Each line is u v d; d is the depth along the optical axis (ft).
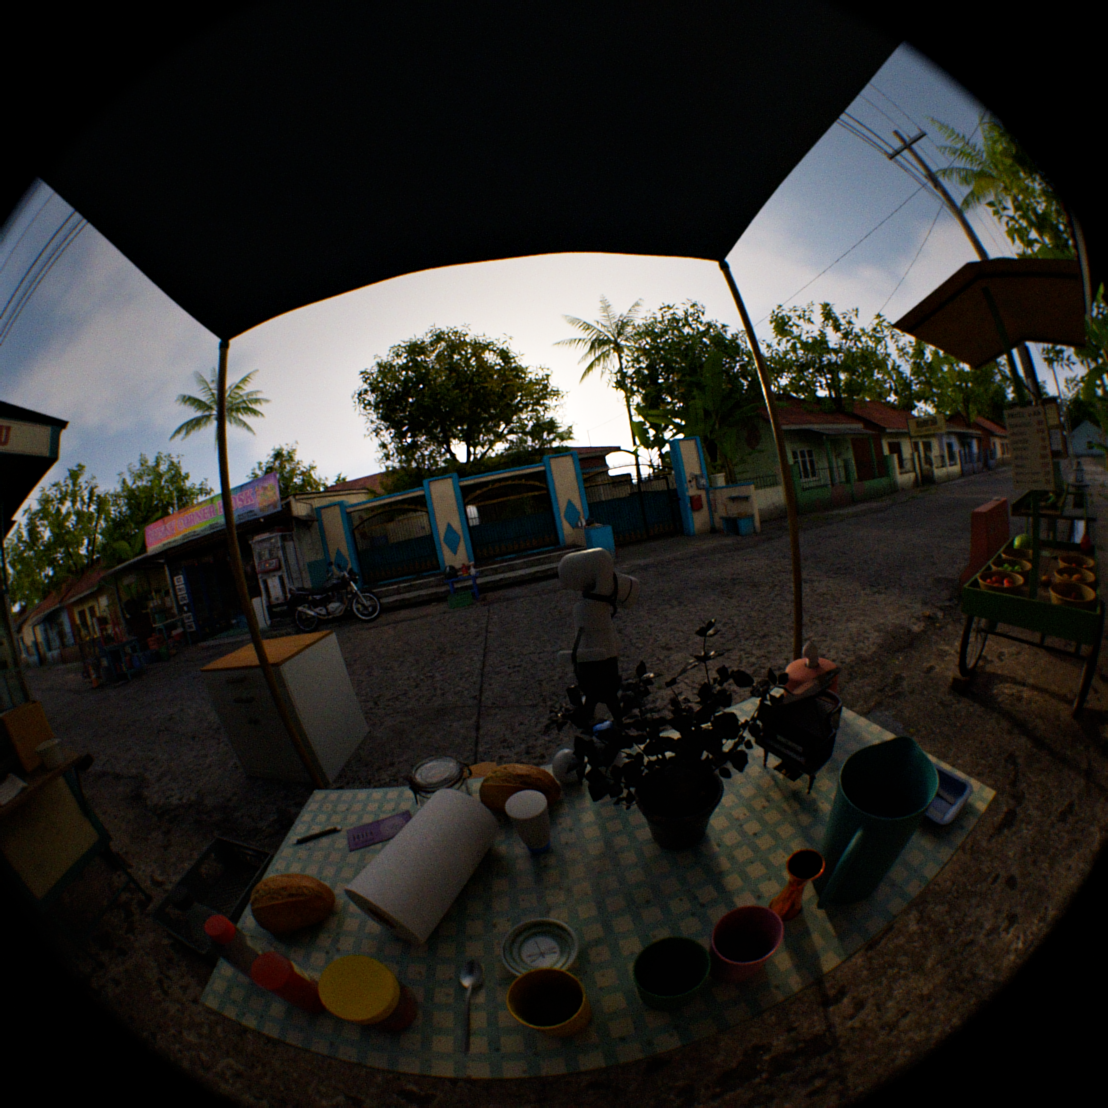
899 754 0.814
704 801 1.298
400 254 2.685
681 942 0.661
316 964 0.665
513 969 0.756
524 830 1.395
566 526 28.311
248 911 0.837
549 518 28.705
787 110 0.829
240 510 19.941
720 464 33.242
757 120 1.060
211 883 2.157
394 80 0.686
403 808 1.905
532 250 3.079
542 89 0.991
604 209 2.508
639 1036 0.406
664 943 0.677
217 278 1.857
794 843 1.066
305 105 0.621
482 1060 0.341
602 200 2.367
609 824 1.594
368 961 0.644
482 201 2.166
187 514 19.220
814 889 0.776
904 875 0.556
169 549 19.446
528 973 0.624
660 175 1.971
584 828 1.601
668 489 30.355
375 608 21.981
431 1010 0.558
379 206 1.915
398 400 29.970
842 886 0.642
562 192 2.188
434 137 1.324
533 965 0.791
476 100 1.033
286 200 1.410
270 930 0.727
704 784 1.406
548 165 1.808
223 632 24.837
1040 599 1.512
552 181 2.017
